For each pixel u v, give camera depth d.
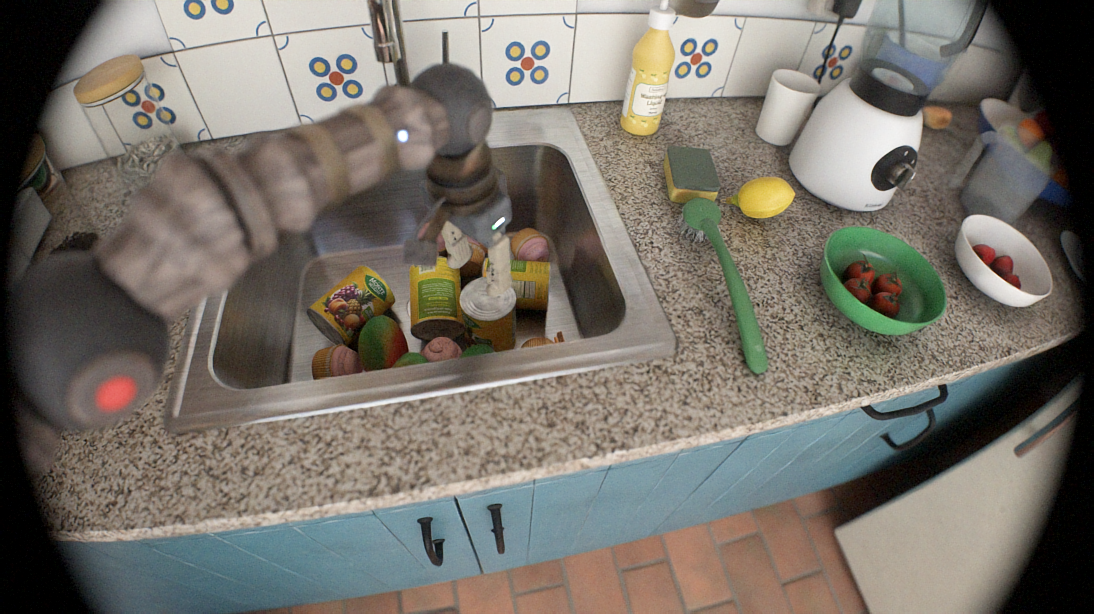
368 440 0.429
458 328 0.674
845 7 0.698
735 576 1.185
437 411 0.451
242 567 0.645
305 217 0.277
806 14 0.763
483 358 0.487
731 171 0.716
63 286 0.187
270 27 0.610
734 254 0.604
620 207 0.649
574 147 0.727
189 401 0.437
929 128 0.872
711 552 1.222
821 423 0.665
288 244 0.730
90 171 0.661
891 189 0.639
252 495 0.391
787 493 1.079
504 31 0.691
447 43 0.627
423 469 0.416
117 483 0.383
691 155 0.679
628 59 0.768
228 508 0.382
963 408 0.881
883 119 0.572
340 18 0.624
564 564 1.193
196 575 0.646
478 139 0.377
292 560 0.655
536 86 0.773
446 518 0.624
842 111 0.605
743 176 0.710
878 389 0.489
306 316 0.718
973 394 0.807
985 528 0.765
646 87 0.696
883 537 1.037
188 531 0.383
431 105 0.339
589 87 0.795
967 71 0.900
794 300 0.561
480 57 0.718
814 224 0.651
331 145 0.282
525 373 0.476
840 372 0.500
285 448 0.419
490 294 0.545
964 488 0.816
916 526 0.939
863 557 1.106
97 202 0.615
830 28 0.782
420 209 0.775
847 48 0.820
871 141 0.588
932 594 0.890
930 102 0.953
